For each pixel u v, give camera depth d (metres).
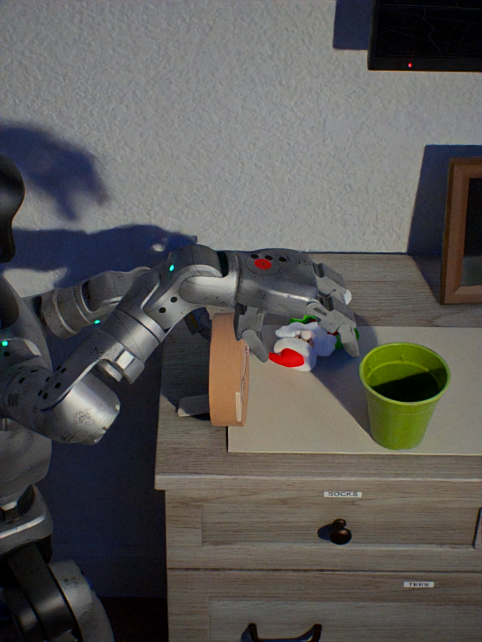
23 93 2.041
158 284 1.480
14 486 1.844
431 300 2.132
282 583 2.039
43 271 2.256
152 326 1.472
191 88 2.036
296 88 2.036
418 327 2.080
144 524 2.653
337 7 1.952
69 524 2.653
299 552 1.994
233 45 1.990
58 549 2.690
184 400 1.953
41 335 1.722
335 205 2.172
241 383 1.847
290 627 2.118
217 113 2.064
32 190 2.152
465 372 2.010
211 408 1.839
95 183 2.144
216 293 1.472
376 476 1.862
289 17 1.962
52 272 2.257
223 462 1.875
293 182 2.144
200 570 2.021
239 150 2.106
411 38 1.861
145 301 1.474
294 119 2.071
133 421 2.476
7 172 1.598
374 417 1.864
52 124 2.075
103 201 2.166
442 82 2.030
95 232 2.205
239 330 1.531
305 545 1.989
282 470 1.867
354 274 2.174
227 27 1.972
